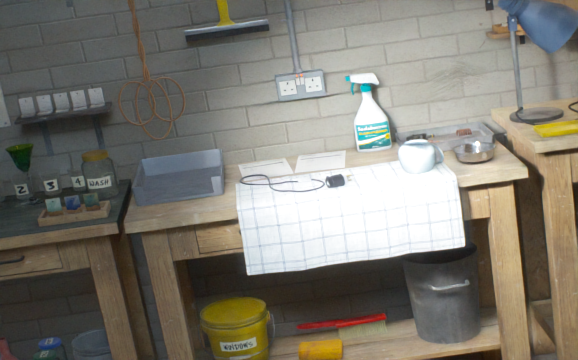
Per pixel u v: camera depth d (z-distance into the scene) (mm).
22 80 3285
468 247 3319
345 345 3348
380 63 3329
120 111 3266
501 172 2934
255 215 2922
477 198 2994
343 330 3403
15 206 3248
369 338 3374
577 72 3372
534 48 3341
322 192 2937
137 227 2926
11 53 3258
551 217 3028
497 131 3417
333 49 3307
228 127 3365
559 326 3143
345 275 3541
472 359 3589
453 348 3223
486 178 2937
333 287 3552
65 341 3559
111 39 3261
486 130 3297
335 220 2938
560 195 3009
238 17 3261
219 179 3045
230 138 3376
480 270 3448
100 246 3005
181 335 3070
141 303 3419
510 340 3131
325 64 3320
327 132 3388
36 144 3349
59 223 2994
